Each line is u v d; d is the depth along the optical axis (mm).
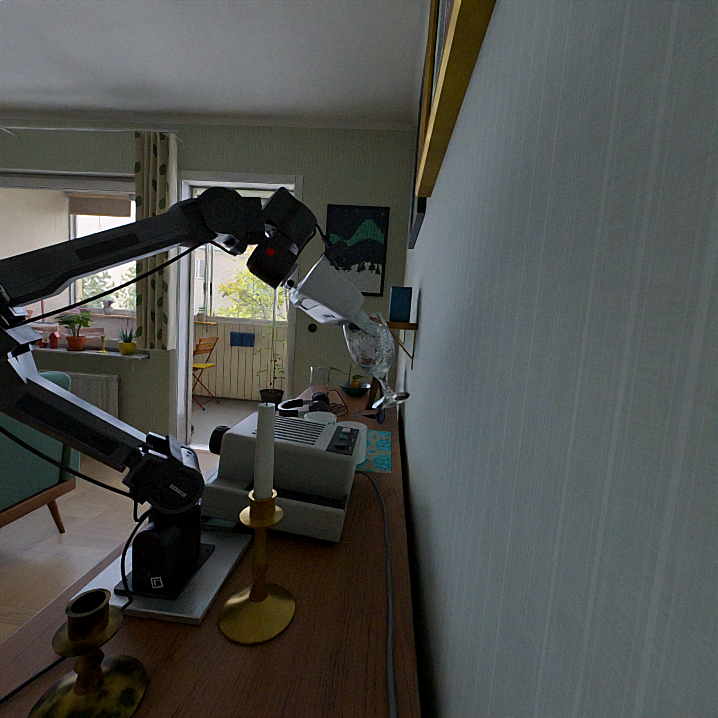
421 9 1547
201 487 456
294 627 413
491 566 235
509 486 214
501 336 251
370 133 2461
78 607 314
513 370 222
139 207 2406
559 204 176
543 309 185
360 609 445
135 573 432
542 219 196
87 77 2183
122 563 427
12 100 2501
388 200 2492
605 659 117
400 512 677
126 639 384
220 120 2529
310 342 2630
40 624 394
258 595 418
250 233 455
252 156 2542
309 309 563
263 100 2294
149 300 2431
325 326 2610
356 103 2257
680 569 92
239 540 544
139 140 2365
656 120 113
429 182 808
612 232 131
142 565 430
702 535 86
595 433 132
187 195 2680
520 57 257
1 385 360
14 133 2671
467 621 281
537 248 199
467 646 275
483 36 390
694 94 99
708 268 90
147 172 2367
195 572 468
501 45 313
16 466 1447
